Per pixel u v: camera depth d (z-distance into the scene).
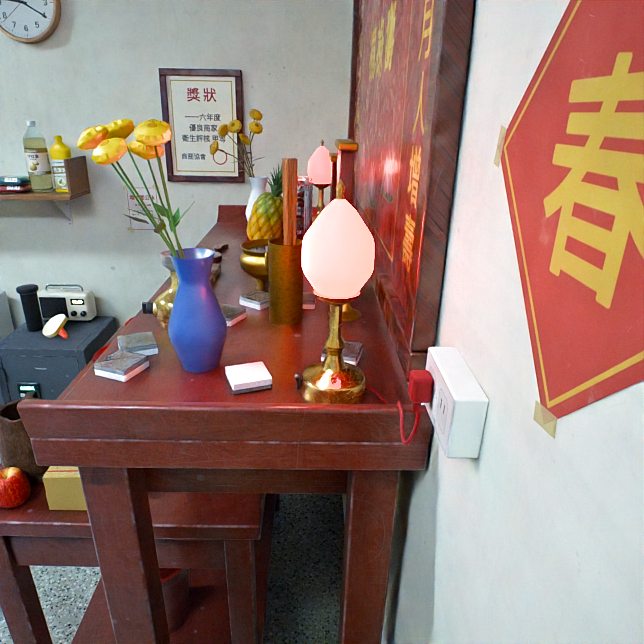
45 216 2.394
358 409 0.660
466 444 0.501
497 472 0.458
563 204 0.344
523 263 0.408
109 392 0.793
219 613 1.581
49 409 0.649
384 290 0.938
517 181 0.422
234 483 0.869
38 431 0.671
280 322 1.062
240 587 1.162
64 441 0.680
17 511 1.073
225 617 1.569
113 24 2.088
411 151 0.799
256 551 1.815
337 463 0.703
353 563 0.846
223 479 0.865
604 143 0.295
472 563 0.521
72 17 2.074
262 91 2.203
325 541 2.150
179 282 0.815
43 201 2.366
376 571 0.855
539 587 0.370
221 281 1.327
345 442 0.691
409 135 0.816
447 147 0.585
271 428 0.673
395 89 0.959
